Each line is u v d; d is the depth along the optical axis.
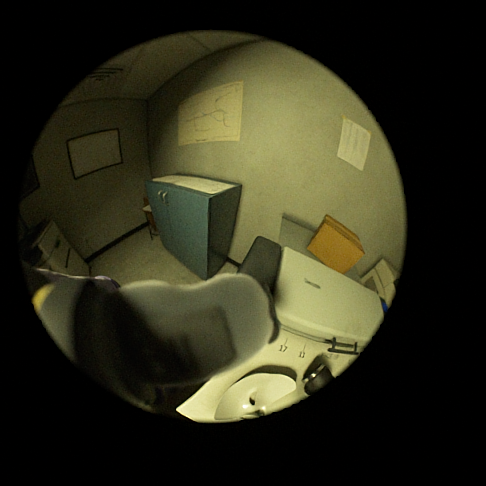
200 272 1.038
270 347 0.128
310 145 0.343
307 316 0.124
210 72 0.297
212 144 0.742
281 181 0.585
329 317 0.097
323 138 0.263
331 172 0.329
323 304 0.132
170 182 0.749
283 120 0.356
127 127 0.834
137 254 1.364
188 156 0.955
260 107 0.377
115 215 1.319
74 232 0.734
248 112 0.441
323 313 0.113
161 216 0.975
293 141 0.399
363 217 0.238
